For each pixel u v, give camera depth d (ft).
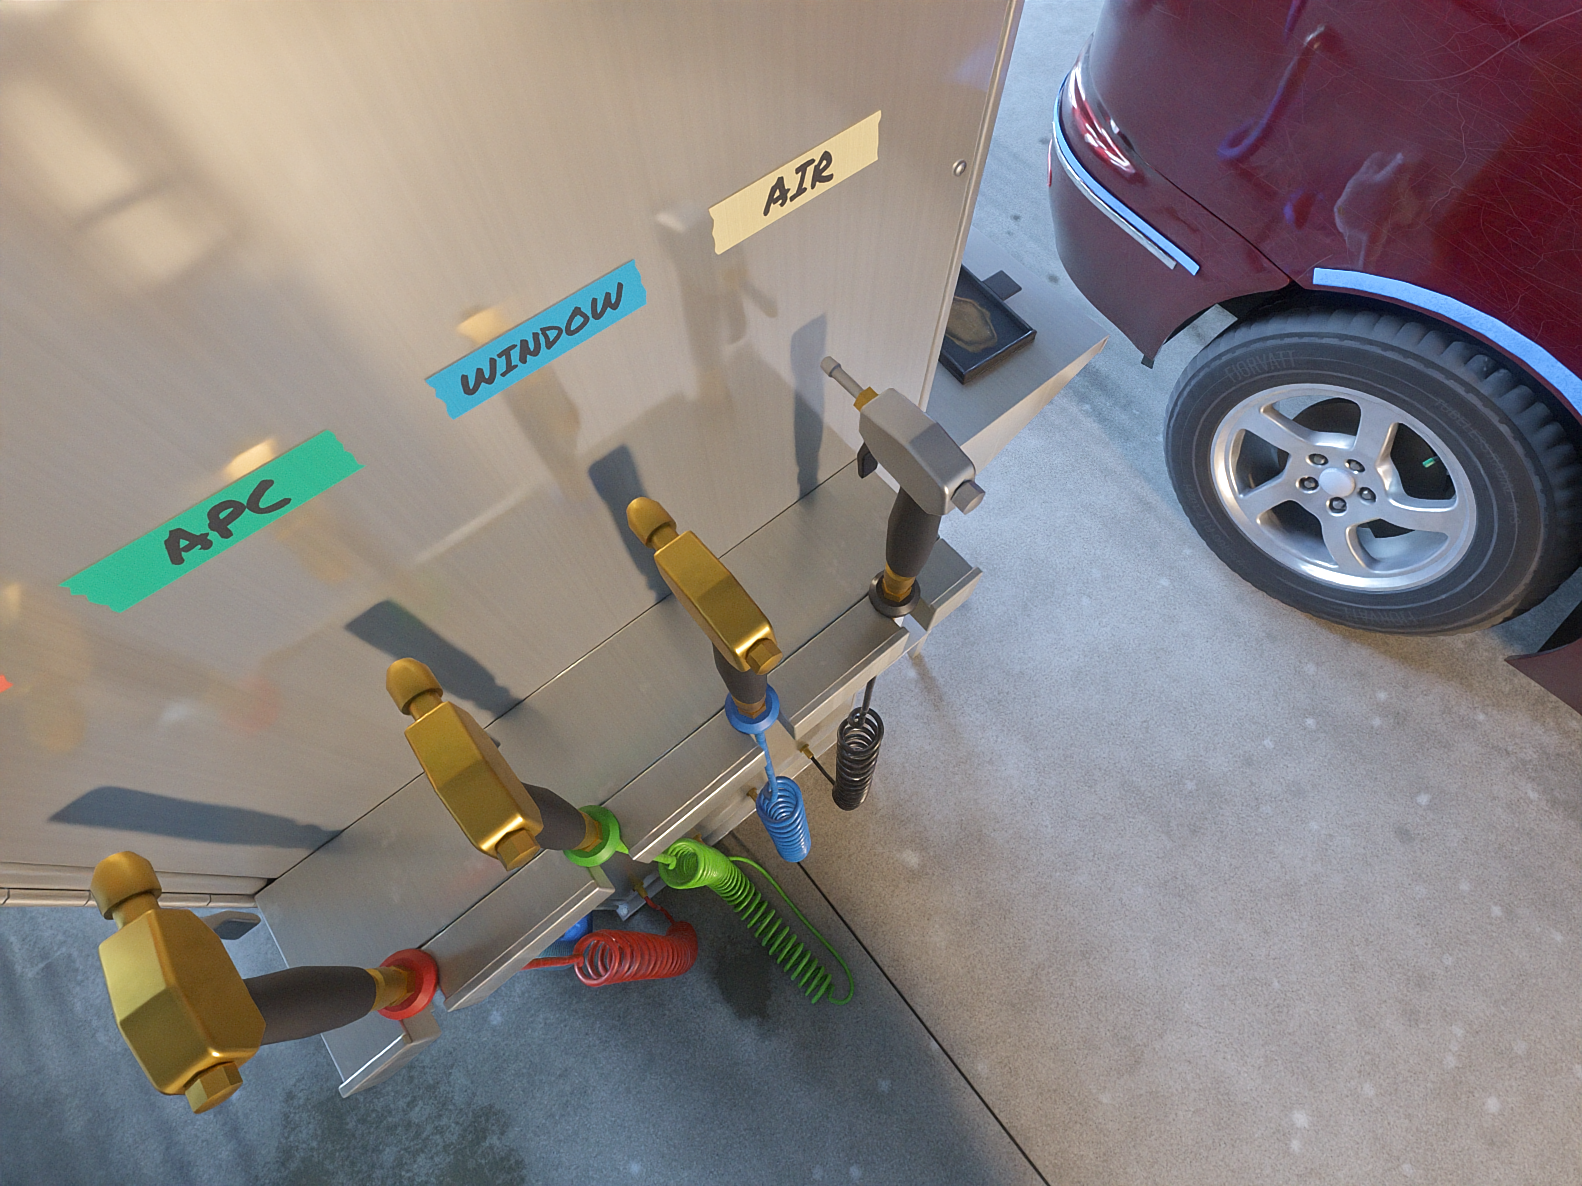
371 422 0.894
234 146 0.615
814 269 1.244
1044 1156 4.221
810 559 1.823
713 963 4.625
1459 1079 4.350
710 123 0.902
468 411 0.980
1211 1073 4.372
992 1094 4.341
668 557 1.147
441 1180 4.202
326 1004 1.141
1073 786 5.031
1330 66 3.215
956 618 5.520
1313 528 5.202
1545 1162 4.190
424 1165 4.230
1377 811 4.949
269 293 0.715
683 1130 4.285
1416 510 4.265
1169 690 5.288
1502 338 3.256
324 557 0.999
